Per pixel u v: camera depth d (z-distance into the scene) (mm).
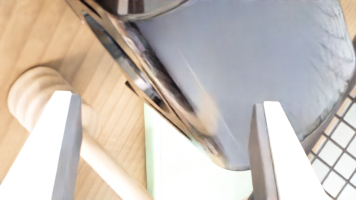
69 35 245
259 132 133
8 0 222
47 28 238
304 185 121
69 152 124
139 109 290
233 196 364
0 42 229
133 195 216
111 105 278
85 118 235
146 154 307
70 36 246
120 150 297
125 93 279
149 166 311
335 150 402
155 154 304
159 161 308
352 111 398
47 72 244
